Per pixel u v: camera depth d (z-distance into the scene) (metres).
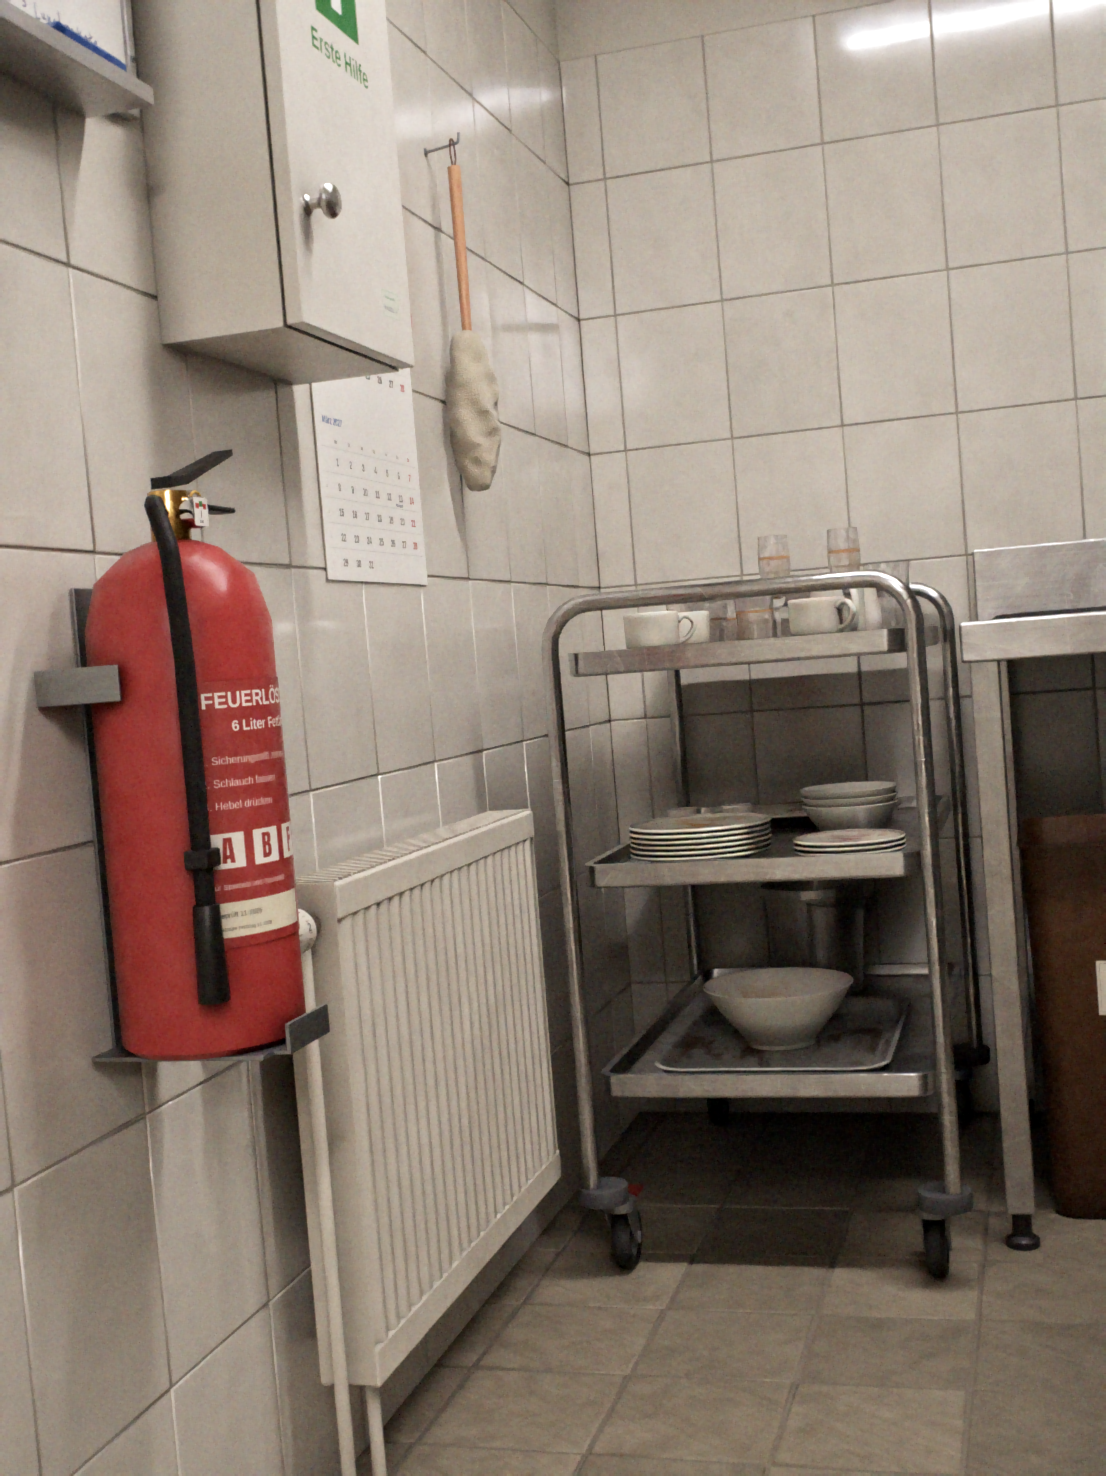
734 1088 2.327
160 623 1.362
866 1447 1.836
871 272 3.009
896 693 3.047
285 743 1.835
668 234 3.107
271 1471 1.699
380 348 1.771
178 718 1.365
